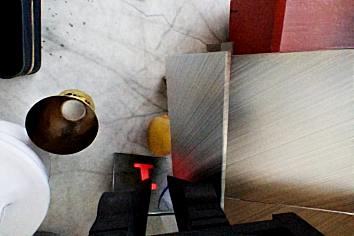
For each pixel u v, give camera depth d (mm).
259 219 172
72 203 250
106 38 205
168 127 225
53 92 202
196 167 138
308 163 165
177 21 228
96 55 206
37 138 153
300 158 165
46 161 173
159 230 328
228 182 192
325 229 159
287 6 170
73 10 186
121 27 207
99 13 195
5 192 127
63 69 199
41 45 185
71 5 185
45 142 158
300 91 146
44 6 177
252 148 173
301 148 161
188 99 130
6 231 140
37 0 166
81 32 195
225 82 87
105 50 208
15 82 186
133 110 242
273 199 186
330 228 159
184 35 237
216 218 91
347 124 146
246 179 186
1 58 139
